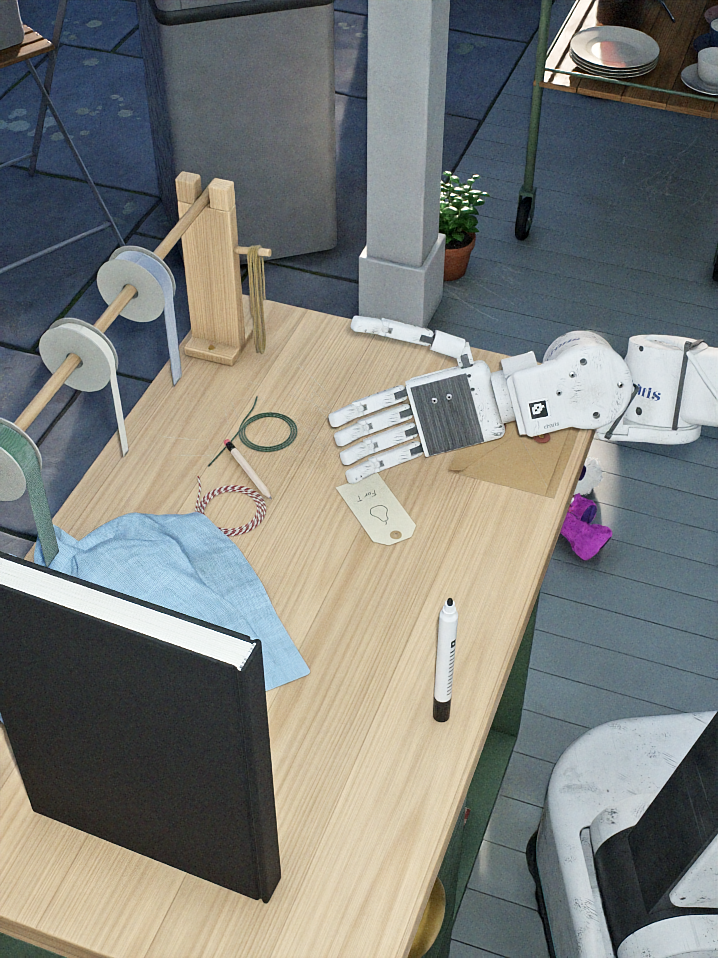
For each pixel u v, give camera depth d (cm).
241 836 97.9
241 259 295.7
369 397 131.9
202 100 266.2
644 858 143.9
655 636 224.9
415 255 268.6
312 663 120.9
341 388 147.7
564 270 298.5
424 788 111.7
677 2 305.9
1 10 269.8
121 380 270.8
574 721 212.6
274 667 120.4
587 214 314.5
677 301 290.8
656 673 219.4
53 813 108.4
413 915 103.6
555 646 223.3
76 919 103.1
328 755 113.9
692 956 139.2
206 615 123.8
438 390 131.5
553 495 136.2
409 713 117.1
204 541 130.9
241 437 142.0
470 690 118.9
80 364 121.2
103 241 305.4
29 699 96.5
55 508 245.2
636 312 287.9
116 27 381.0
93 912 103.5
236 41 259.6
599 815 153.3
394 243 268.3
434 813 110.0
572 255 302.7
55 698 94.8
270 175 283.0
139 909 103.7
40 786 105.8
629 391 126.6
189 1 251.2
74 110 347.5
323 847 107.7
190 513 133.4
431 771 112.9
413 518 133.8
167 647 84.2
